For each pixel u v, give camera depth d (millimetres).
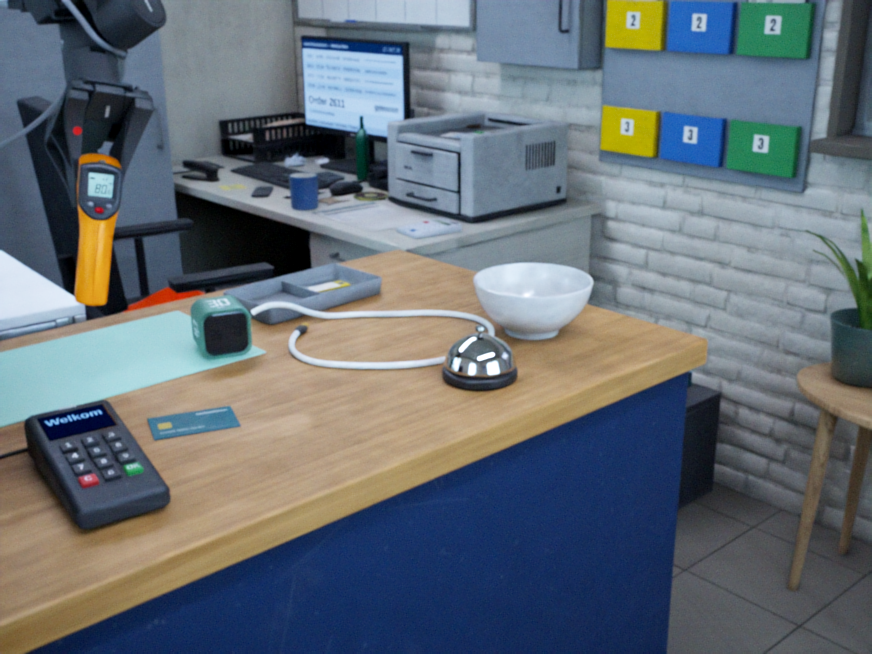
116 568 798
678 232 2836
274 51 3915
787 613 2341
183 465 962
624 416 1218
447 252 2646
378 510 979
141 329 1321
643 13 2716
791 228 2575
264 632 920
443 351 1243
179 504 892
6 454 980
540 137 2837
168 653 855
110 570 795
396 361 1212
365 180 3313
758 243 2654
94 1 1109
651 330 1309
